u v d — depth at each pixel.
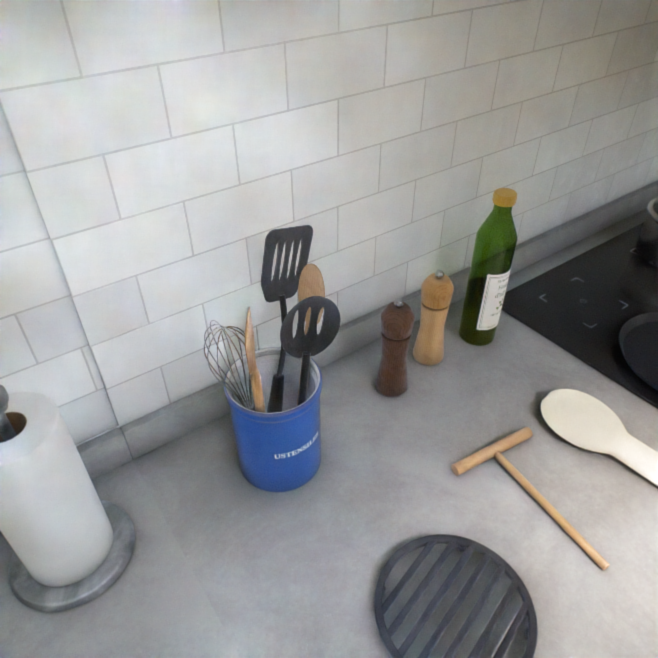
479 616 0.650
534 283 1.149
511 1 0.807
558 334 1.025
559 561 0.701
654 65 1.111
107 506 0.750
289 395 0.814
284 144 0.708
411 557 0.705
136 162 0.611
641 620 0.647
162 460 0.821
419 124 0.826
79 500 0.619
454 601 0.646
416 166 0.868
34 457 0.544
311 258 0.838
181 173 0.648
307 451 0.748
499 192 0.854
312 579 0.684
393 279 0.980
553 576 0.686
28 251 0.598
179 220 0.678
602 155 1.174
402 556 0.691
